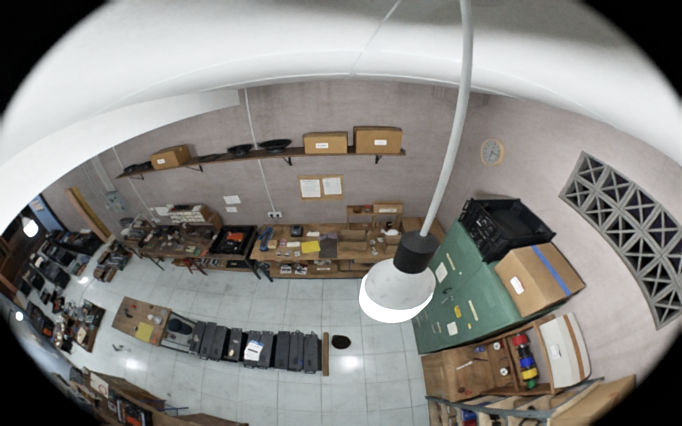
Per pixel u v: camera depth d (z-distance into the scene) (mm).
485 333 989
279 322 2501
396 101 1837
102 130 463
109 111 457
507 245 998
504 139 1437
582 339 516
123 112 543
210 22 106
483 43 186
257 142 2143
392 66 646
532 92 572
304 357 1723
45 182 237
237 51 280
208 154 2194
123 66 128
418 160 2380
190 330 2148
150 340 1322
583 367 341
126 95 343
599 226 682
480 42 186
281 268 3118
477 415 582
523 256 925
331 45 324
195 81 556
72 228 3159
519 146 1280
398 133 1824
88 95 156
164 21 60
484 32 137
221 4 68
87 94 147
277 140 2097
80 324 1426
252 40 224
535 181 1184
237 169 2391
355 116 1971
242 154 1997
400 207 2694
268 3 91
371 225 3082
